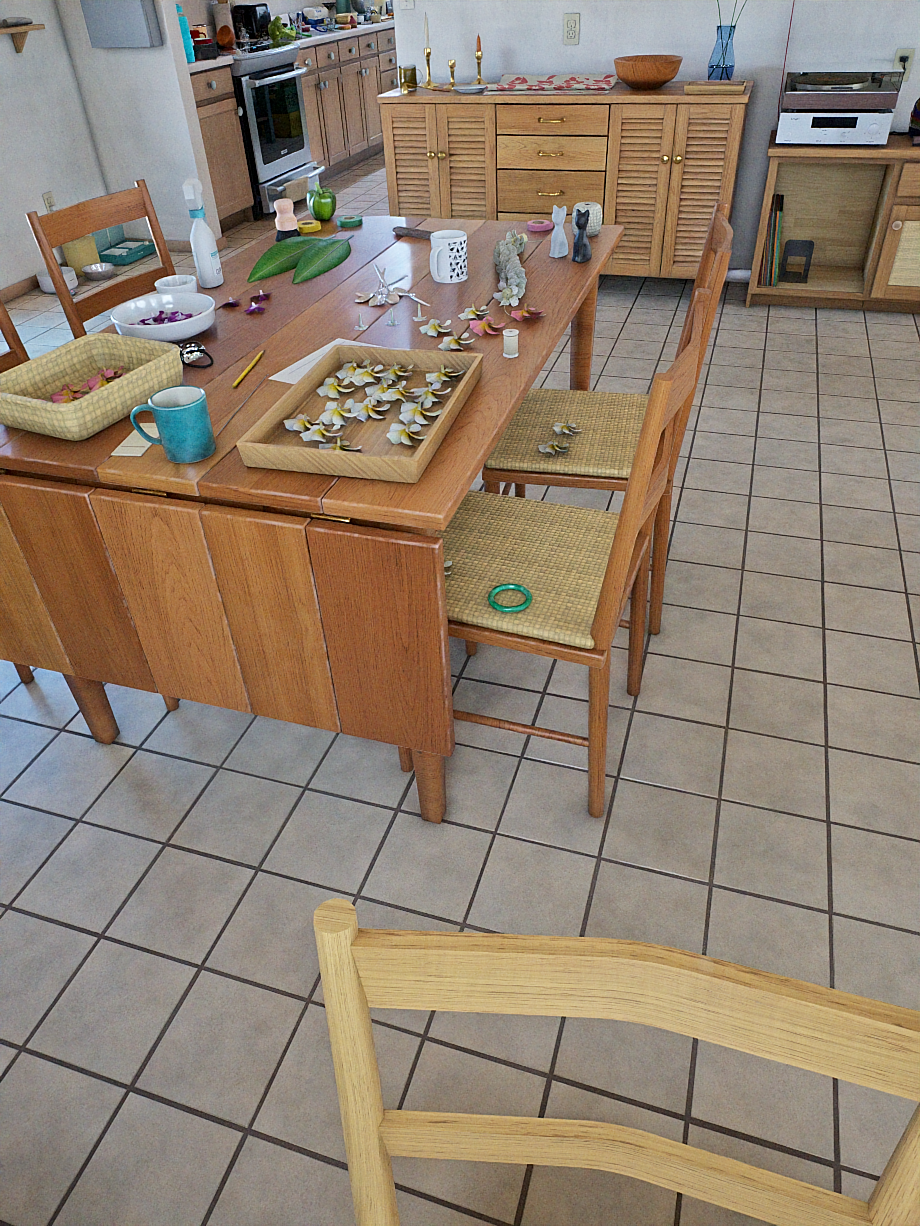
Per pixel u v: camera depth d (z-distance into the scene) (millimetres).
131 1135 1234
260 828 1662
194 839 1647
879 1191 536
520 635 1423
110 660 1515
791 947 1423
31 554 1403
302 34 5809
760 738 1796
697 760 1755
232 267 2091
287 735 1858
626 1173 617
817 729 1810
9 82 4213
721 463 2743
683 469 2721
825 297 3739
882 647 2009
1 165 4245
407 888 1542
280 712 1452
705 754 1767
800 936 1438
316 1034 1339
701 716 1854
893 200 3446
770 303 3894
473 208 3937
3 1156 1219
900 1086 482
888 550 2322
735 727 1824
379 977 518
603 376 3331
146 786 1758
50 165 4535
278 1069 1301
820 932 1442
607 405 2072
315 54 5854
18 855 1634
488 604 1462
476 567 1551
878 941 1425
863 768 1721
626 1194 1152
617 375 3333
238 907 1524
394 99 3748
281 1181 1180
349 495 1184
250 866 1594
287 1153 1207
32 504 1327
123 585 1377
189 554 1285
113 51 4457
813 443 2825
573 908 1497
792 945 1426
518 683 1960
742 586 2220
